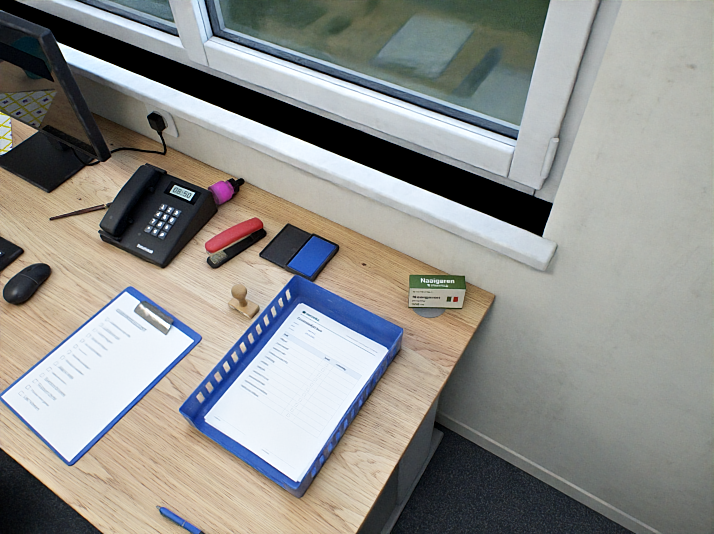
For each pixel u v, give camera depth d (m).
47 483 0.964
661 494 1.364
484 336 1.311
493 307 1.214
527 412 1.444
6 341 1.143
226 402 1.038
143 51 1.411
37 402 1.053
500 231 1.004
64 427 1.021
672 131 0.737
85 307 1.189
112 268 1.252
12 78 1.266
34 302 1.202
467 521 1.595
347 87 1.119
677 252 0.861
